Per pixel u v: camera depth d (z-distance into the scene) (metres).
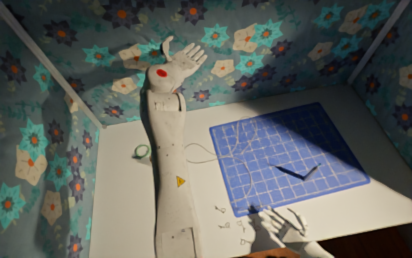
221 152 1.078
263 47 0.944
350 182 0.960
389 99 1.015
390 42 0.960
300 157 1.035
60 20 0.716
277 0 0.782
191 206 0.459
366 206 0.908
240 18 0.815
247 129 1.133
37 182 0.686
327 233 0.868
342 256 1.440
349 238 1.489
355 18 0.899
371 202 0.915
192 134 1.145
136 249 0.889
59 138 0.836
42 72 0.806
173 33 0.821
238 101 1.227
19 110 0.666
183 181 0.481
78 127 0.988
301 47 0.979
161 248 0.421
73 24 0.734
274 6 0.798
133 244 0.899
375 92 1.084
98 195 1.015
